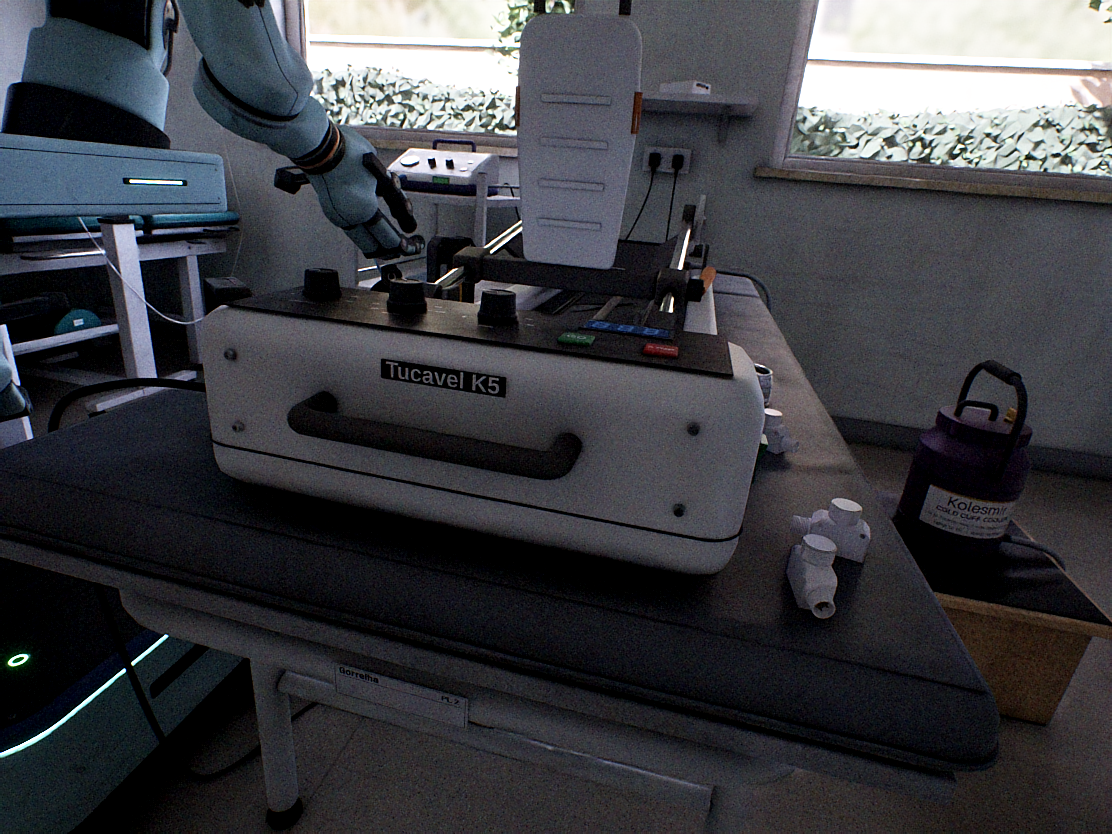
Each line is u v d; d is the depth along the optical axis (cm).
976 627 100.4
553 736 37.7
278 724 71.4
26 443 42.8
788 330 219.4
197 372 239.5
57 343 188.6
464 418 31.4
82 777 66.1
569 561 34.7
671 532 30.6
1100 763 96.9
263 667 67.8
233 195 255.5
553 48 48.5
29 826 62.4
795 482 47.2
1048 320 198.8
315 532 35.4
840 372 219.7
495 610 31.9
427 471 33.0
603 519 31.3
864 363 216.8
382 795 82.2
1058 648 98.2
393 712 66.6
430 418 31.9
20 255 169.8
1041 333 200.4
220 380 34.4
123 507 37.1
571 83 49.4
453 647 33.1
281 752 73.0
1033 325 200.3
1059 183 200.1
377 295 40.0
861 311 211.5
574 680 32.0
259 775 83.4
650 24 198.8
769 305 159.8
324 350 32.3
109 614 56.6
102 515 37.0
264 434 34.9
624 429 29.5
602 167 52.0
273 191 250.4
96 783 68.1
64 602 76.3
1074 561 156.2
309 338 32.6
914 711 27.8
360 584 33.4
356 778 84.3
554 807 82.7
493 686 34.5
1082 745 100.1
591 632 30.8
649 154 208.0
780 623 31.0
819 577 31.8
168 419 48.7
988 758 27.9
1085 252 190.4
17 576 80.3
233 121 52.1
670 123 206.9
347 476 34.4
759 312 120.8
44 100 68.7
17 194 58.6
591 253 55.9
